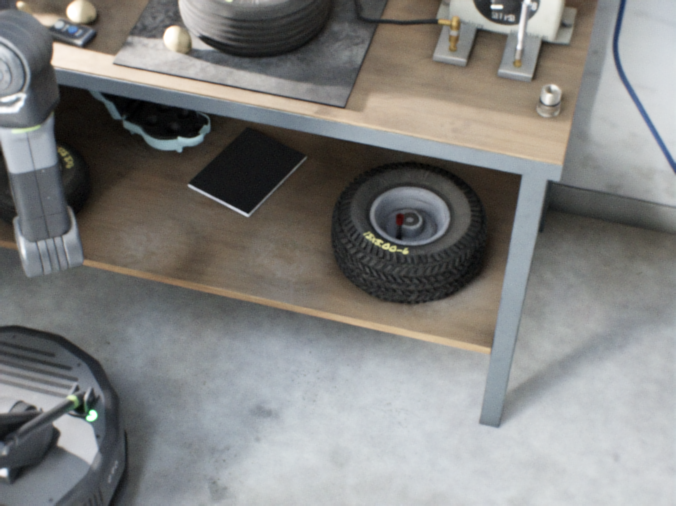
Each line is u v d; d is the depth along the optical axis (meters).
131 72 2.296
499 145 2.179
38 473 2.438
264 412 2.839
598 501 2.698
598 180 3.154
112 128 3.048
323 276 2.747
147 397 2.863
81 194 2.836
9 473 2.397
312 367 2.922
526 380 2.904
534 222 2.326
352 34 2.365
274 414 2.836
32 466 2.448
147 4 2.418
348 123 2.216
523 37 2.244
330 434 2.803
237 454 2.767
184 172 2.952
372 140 2.226
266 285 2.728
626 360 2.944
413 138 2.197
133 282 3.085
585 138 3.068
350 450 2.776
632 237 3.198
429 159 2.988
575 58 2.333
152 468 2.741
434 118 2.222
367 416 2.835
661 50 2.826
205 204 2.885
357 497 2.699
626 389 2.890
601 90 2.951
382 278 2.634
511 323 2.547
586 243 3.183
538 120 2.222
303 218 2.859
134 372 2.908
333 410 2.845
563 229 3.214
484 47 2.351
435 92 2.267
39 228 1.901
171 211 2.870
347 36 2.361
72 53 2.329
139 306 3.036
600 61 2.892
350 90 2.261
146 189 2.914
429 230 2.733
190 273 2.749
